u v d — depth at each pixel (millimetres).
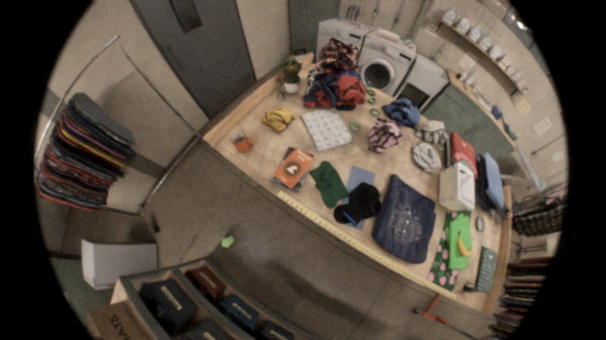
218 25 1105
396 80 1479
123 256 695
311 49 2132
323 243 1291
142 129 1071
